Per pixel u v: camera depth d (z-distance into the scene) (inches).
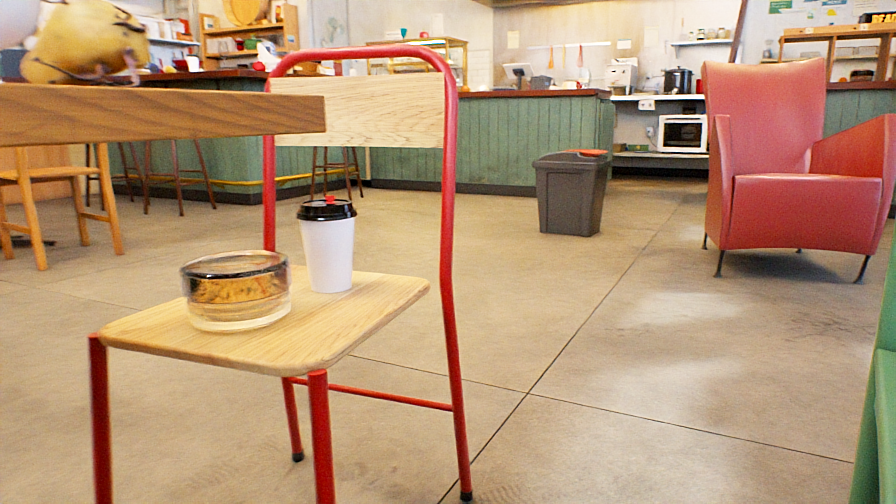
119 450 50.56
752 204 94.74
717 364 66.85
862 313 83.35
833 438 51.53
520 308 86.62
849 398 58.69
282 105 16.74
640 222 153.97
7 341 75.38
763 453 49.35
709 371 65.06
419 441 51.58
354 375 64.76
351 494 44.45
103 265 113.58
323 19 303.95
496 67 289.05
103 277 105.09
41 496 44.51
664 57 254.02
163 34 262.40
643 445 50.68
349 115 40.08
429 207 181.46
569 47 271.21
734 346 71.96
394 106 38.55
